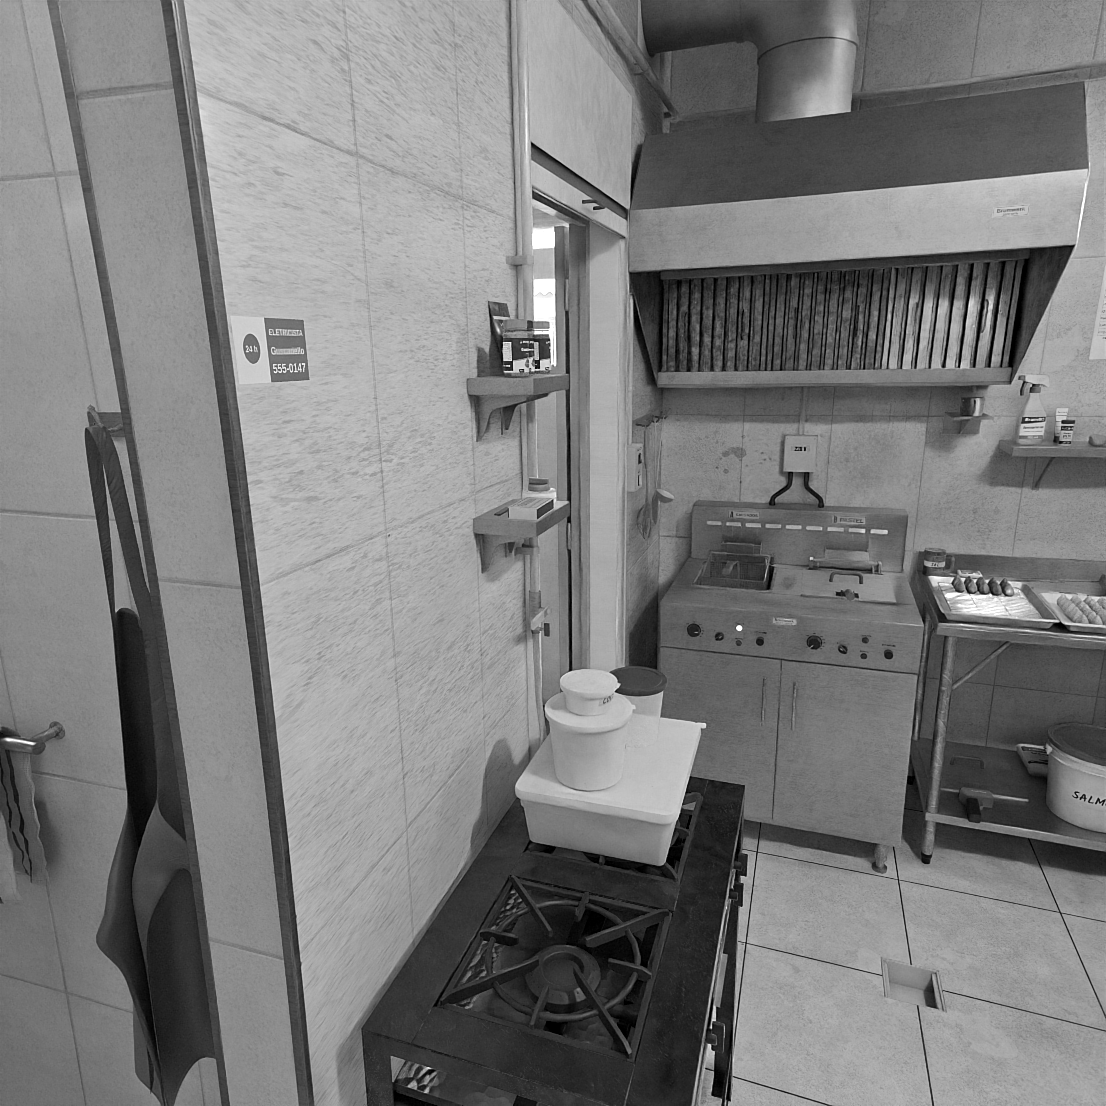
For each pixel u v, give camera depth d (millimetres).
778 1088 1890
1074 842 2497
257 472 897
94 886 1545
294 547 969
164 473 900
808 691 2517
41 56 1116
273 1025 1076
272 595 936
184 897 1382
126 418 895
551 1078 1030
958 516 2923
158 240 824
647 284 2603
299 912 1037
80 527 1321
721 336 2793
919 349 2603
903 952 2298
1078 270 2627
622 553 2602
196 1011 1466
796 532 2981
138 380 879
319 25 956
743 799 1666
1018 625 2388
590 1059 1055
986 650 3009
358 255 1060
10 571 1401
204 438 870
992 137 2070
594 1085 1020
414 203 1192
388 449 1165
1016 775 2845
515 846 1497
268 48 875
